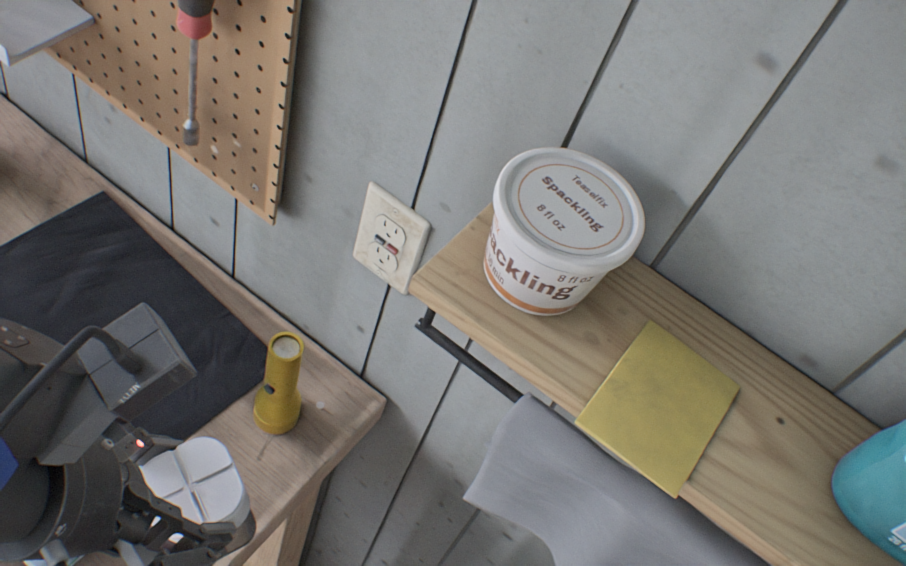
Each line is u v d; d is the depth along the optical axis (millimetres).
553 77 574
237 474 583
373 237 801
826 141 489
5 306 932
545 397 803
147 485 533
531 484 656
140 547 489
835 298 549
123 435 567
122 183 1058
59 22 805
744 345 601
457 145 668
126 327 428
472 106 633
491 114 627
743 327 609
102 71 873
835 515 537
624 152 577
